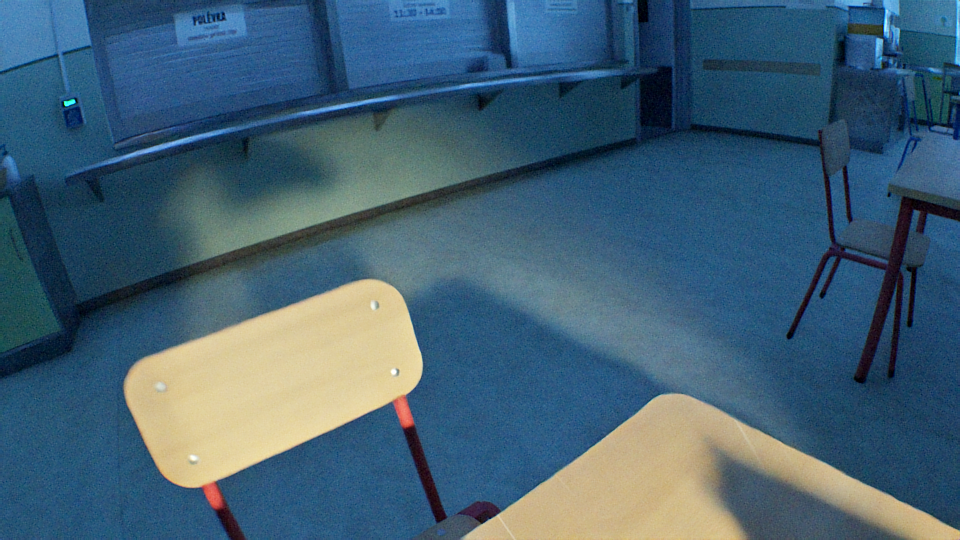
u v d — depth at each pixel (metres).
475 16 3.478
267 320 0.503
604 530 0.330
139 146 2.303
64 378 1.725
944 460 0.905
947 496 0.810
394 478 1.190
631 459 0.390
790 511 0.310
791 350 1.457
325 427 0.544
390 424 1.385
